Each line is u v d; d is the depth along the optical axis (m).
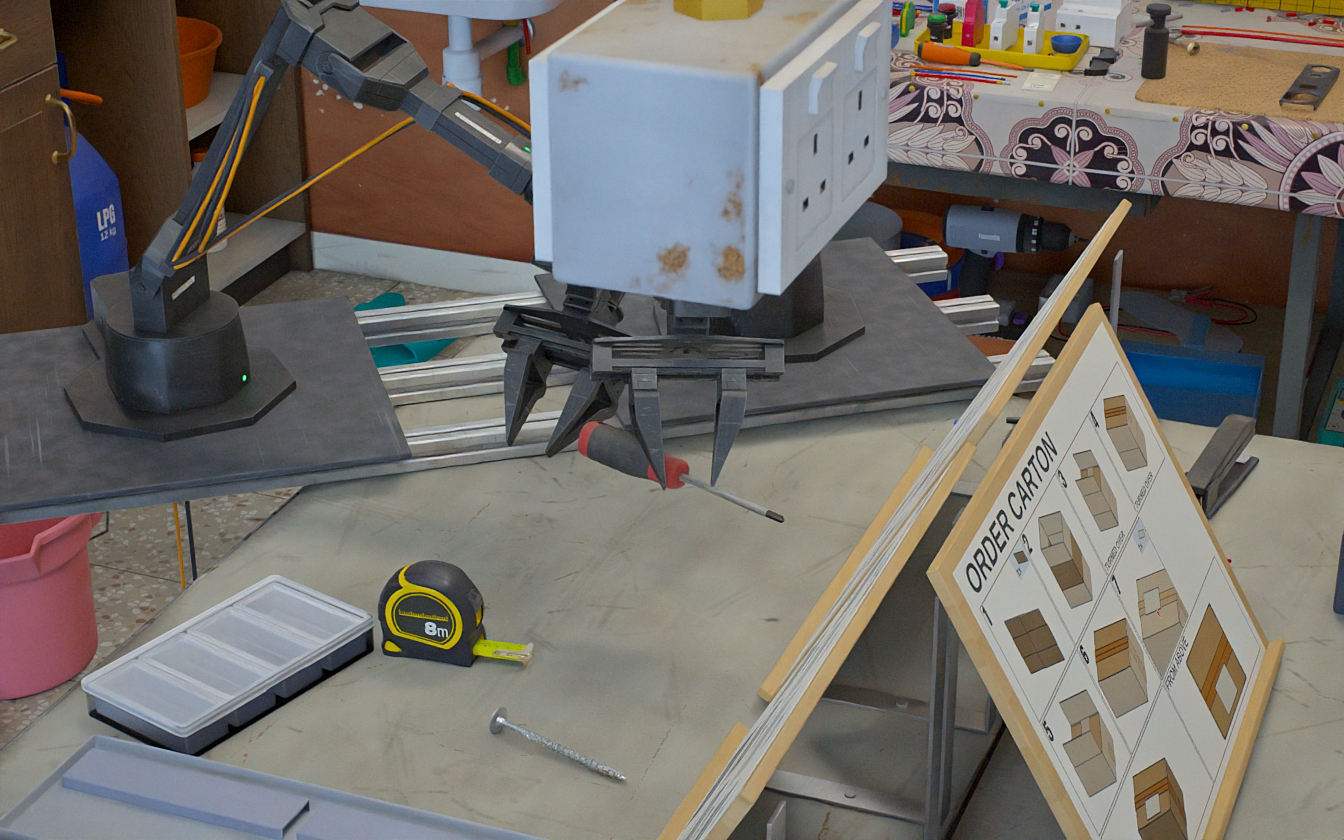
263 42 2.108
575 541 2.123
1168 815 1.662
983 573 1.547
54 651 3.422
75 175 4.185
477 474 2.240
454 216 4.699
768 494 2.200
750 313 2.385
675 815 1.719
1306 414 3.756
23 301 3.923
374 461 2.195
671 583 2.055
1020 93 3.421
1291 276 3.415
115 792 1.762
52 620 3.403
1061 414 1.736
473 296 4.729
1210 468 2.157
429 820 1.731
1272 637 1.968
